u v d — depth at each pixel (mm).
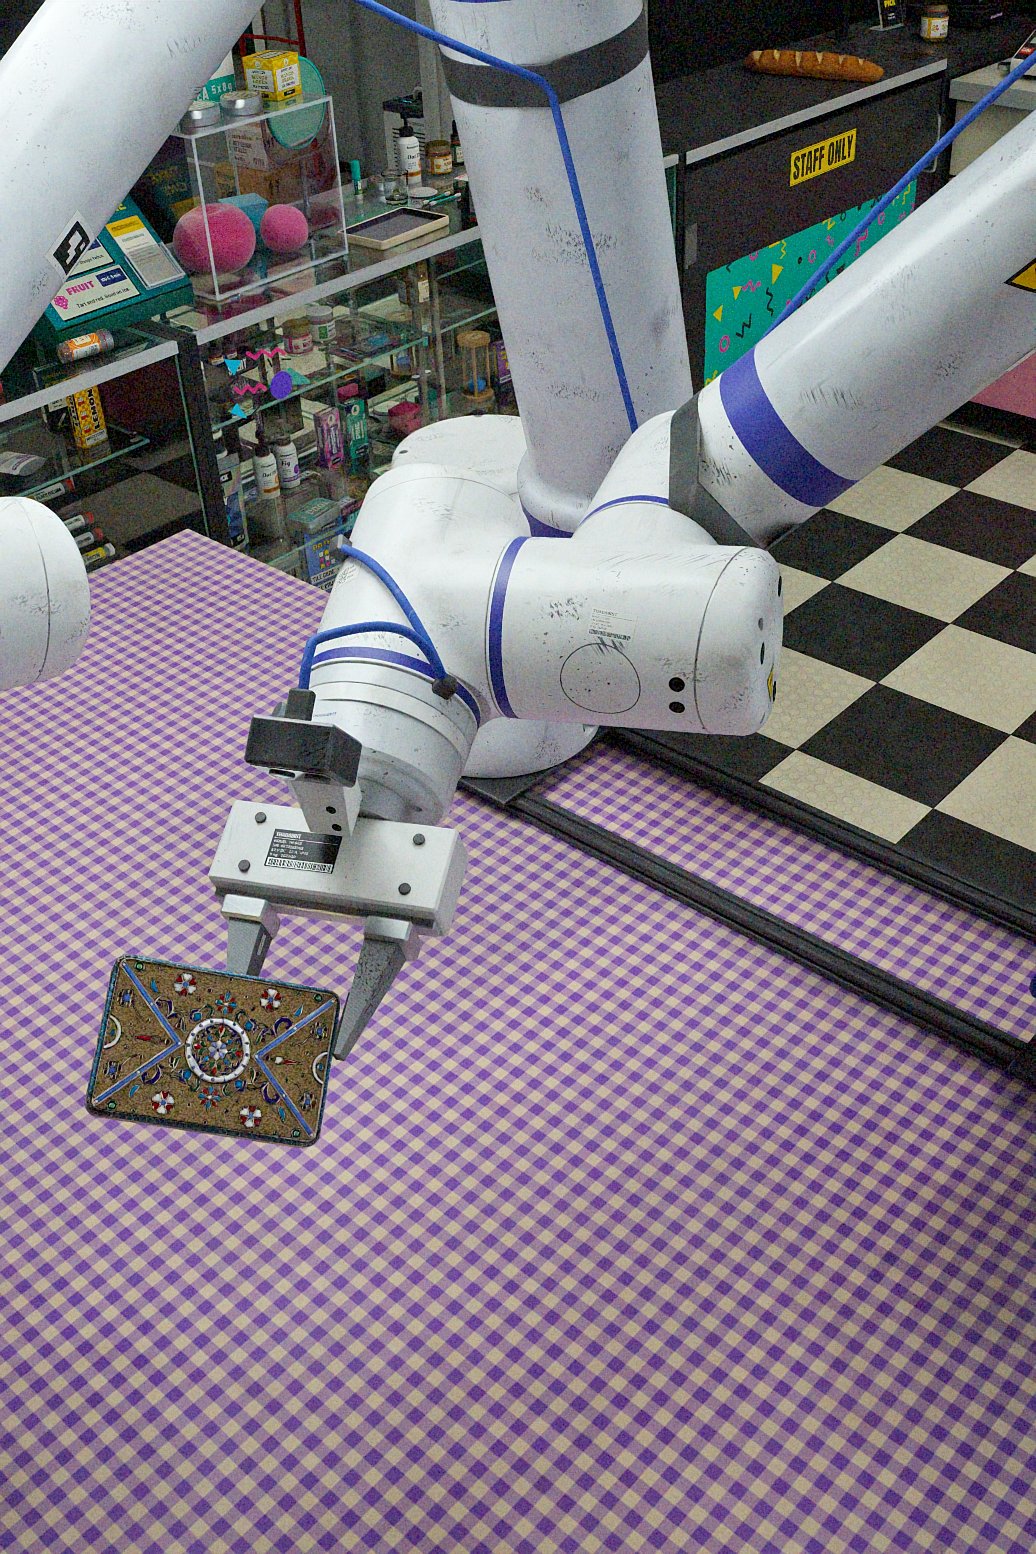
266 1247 1038
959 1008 1192
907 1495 879
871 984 1190
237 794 1455
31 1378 963
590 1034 1186
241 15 903
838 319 811
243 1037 729
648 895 1315
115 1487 902
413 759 782
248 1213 1062
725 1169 1076
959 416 4155
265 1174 1089
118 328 2305
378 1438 922
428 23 4694
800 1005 1202
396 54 5554
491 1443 917
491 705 828
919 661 3217
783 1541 861
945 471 3935
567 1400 938
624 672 786
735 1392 937
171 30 867
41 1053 1193
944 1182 1058
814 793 2867
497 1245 1032
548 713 824
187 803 1447
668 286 1048
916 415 822
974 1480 884
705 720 795
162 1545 872
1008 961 1231
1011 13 4000
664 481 868
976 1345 955
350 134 5908
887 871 1320
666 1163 1083
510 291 1037
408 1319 989
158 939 1294
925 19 3704
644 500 850
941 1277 997
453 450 1322
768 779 2908
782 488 861
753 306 3365
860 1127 1101
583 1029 1191
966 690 3123
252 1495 895
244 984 737
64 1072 1175
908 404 814
